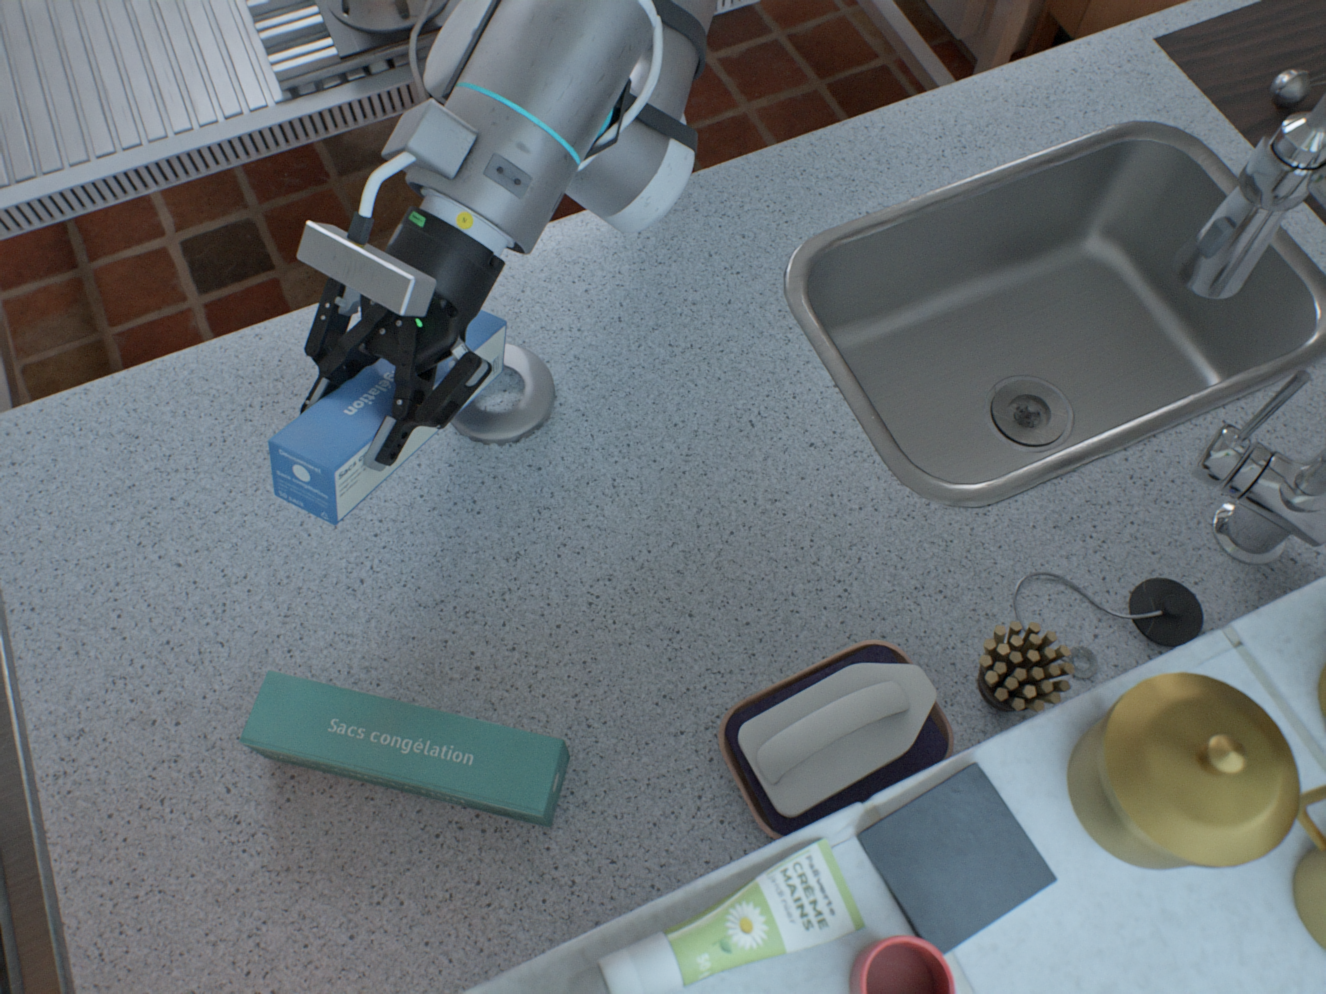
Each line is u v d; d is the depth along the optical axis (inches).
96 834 28.62
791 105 88.88
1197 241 28.85
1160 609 30.86
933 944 13.13
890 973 13.13
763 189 38.75
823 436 34.14
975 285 43.83
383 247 82.15
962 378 42.23
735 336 35.86
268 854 28.40
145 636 31.11
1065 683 28.02
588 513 32.91
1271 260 37.95
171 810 28.91
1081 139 39.72
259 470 33.56
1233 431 30.24
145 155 48.55
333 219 83.41
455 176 26.56
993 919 13.26
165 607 31.52
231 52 51.34
